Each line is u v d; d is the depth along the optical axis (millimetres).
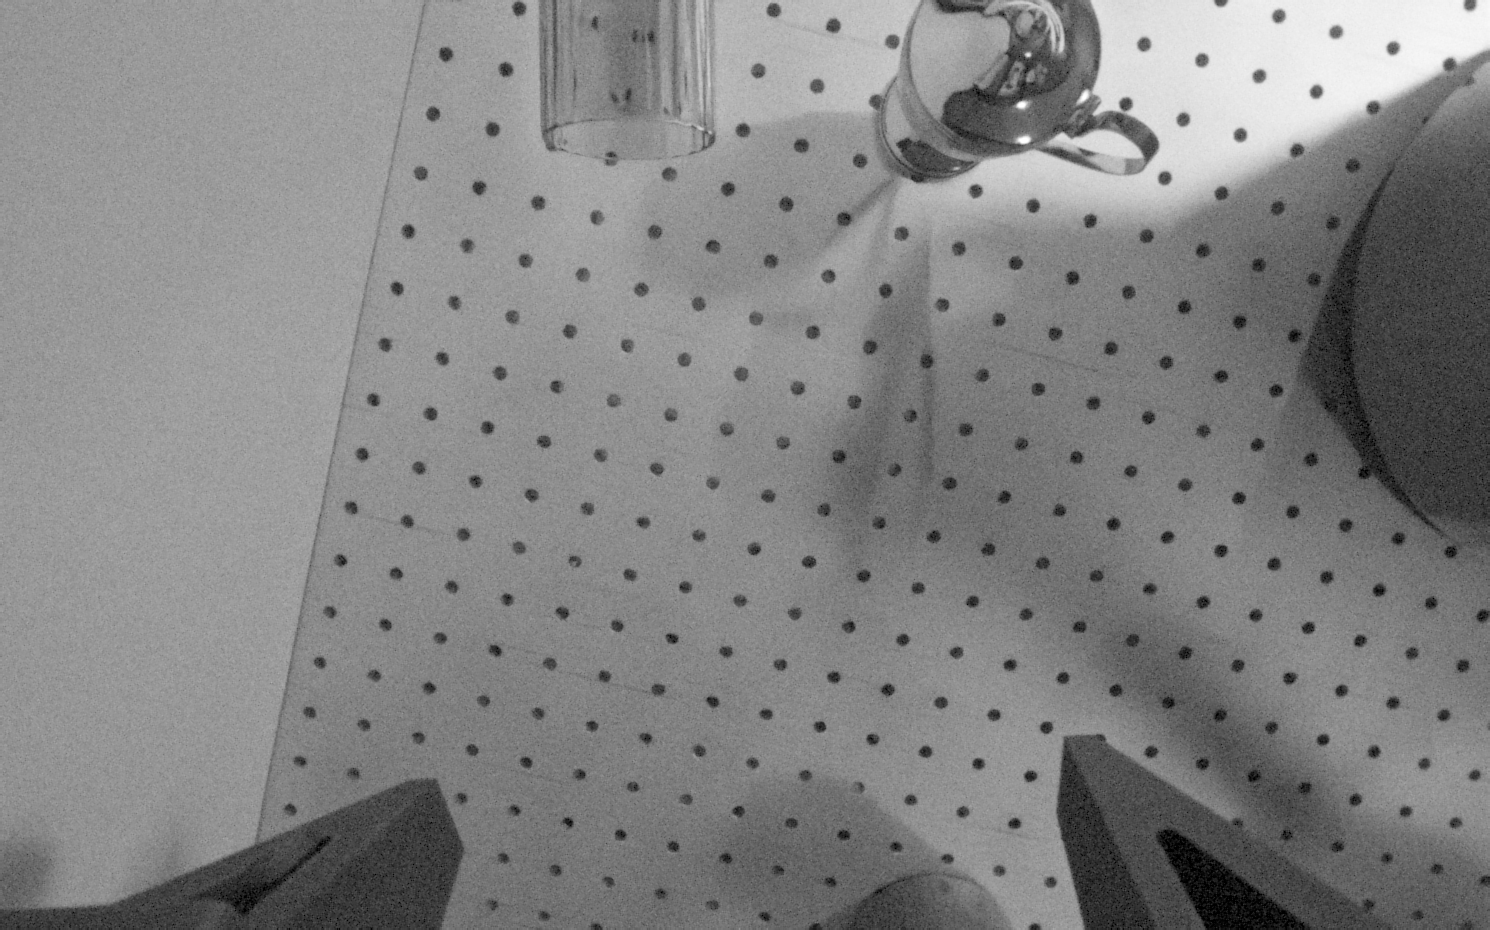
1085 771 110
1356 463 373
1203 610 382
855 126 353
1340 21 348
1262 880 94
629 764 390
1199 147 355
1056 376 368
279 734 388
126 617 253
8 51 167
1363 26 349
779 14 354
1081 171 356
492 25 347
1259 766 392
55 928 76
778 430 370
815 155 354
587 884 398
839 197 357
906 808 394
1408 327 324
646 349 365
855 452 371
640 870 398
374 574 378
